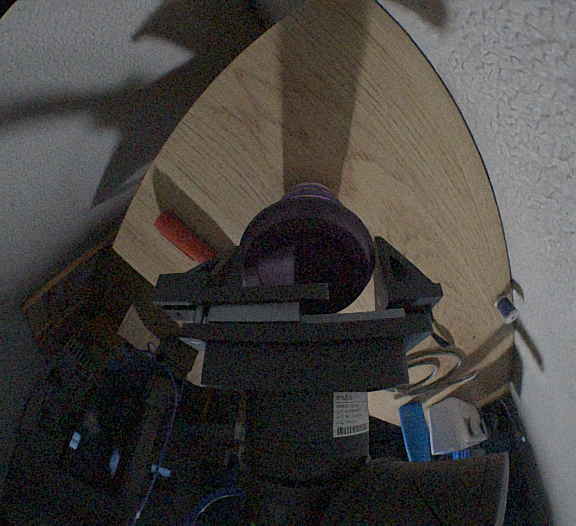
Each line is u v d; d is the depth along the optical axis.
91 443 2.823
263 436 0.068
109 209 0.709
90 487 1.128
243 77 0.154
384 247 0.130
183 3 0.192
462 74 0.110
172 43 0.291
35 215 0.285
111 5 0.087
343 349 0.079
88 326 0.864
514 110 0.088
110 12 0.099
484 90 0.102
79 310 1.042
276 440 0.066
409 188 0.206
